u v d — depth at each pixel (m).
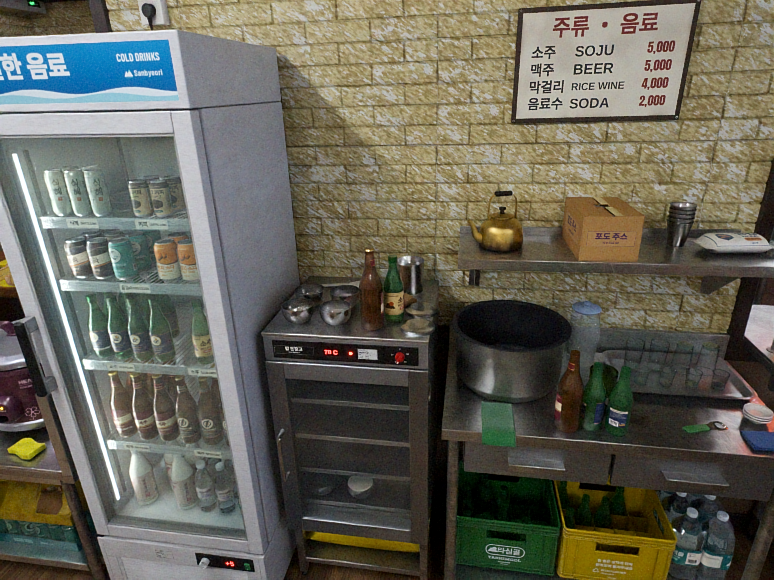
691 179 1.653
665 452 1.396
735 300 1.777
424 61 1.657
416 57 1.649
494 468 1.529
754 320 1.915
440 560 2.032
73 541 1.987
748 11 1.462
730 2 1.459
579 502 1.981
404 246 1.906
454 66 1.641
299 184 1.885
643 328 1.873
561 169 1.707
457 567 1.825
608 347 1.870
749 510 2.093
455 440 1.500
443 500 2.323
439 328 1.989
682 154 1.629
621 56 1.542
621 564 1.706
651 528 1.841
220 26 1.721
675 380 1.695
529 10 1.536
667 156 1.638
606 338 1.857
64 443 1.688
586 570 1.742
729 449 1.379
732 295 1.780
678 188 1.669
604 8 1.503
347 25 1.647
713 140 1.606
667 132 1.612
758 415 1.475
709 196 1.663
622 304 1.850
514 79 1.615
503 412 1.554
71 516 1.948
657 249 1.604
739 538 2.095
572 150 1.679
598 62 1.558
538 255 1.583
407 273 1.739
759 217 1.653
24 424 1.875
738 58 1.508
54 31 4.225
